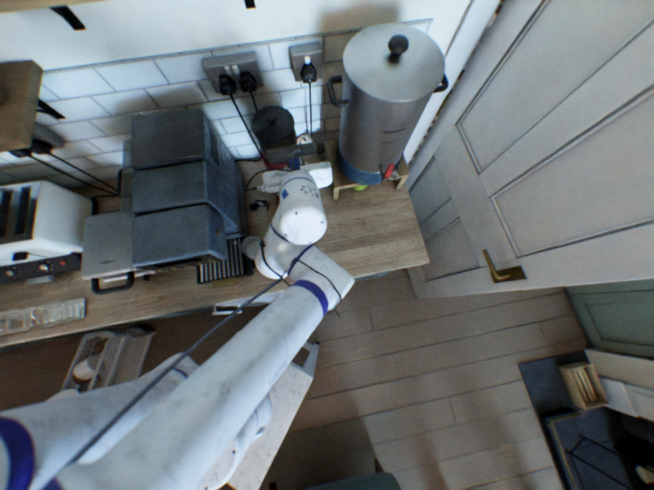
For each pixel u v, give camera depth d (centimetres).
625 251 53.8
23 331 90.5
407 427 160.9
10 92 57.1
